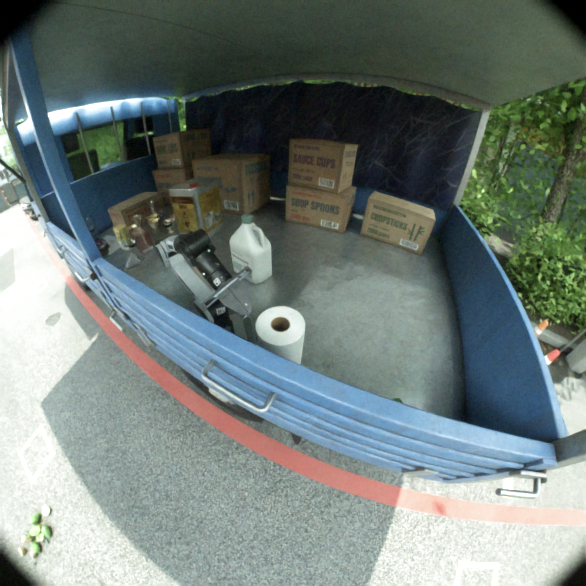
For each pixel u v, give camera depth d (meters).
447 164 1.029
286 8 0.309
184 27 0.341
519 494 0.155
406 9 0.235
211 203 1.112
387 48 0.497
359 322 0.782
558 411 0.203
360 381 0.607
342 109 1.094
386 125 1.063
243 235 0.797
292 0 0.269
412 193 1.295
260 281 0.909
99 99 0.763
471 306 0.718
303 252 1.121
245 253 0.817
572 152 1.047
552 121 1.037
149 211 1.371
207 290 0.622
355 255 1.133
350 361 0.659
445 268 1.124
